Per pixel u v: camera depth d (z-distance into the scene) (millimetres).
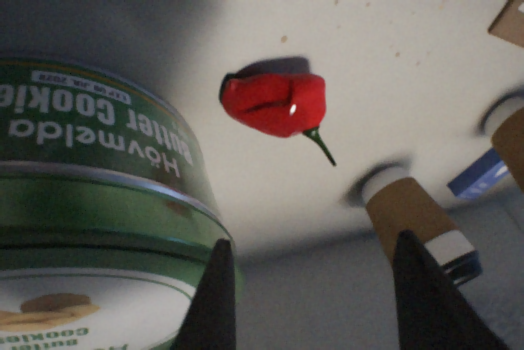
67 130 101
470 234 463
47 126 98
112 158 105
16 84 103
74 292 106
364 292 363
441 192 391
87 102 114
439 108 243
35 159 89
